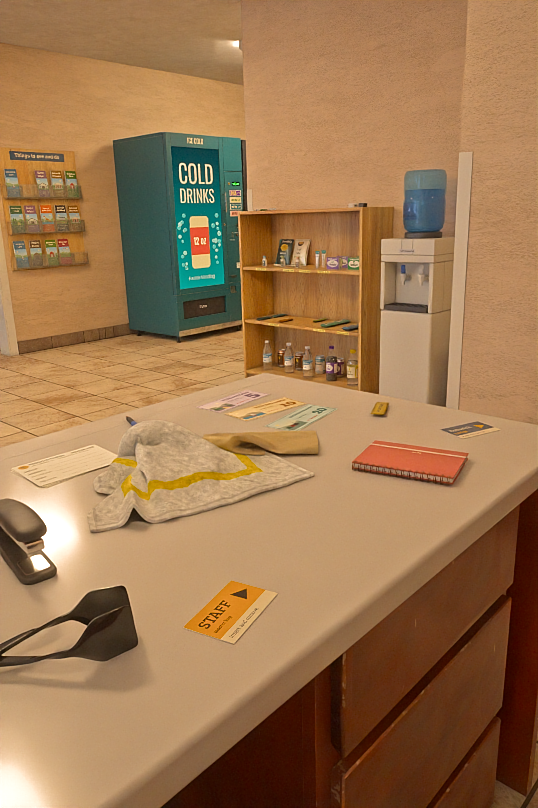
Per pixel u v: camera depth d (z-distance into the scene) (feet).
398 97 11.718
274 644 1.814
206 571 2.198
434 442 3.360
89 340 20.121
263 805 2.549
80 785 1.378
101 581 2.156
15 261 17.738
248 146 14.408
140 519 2.593
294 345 14.727
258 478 2.906
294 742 2.319
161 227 18.664
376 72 11.902
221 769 2.706
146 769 1.415
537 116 6.270
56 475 3.048
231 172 19.666
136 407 12.967
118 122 19.614
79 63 18.379
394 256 11.179
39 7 14.075
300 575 2.157
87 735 1.512
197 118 21.795
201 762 1.528
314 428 3.635
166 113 20.841
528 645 3.864
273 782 2.466
